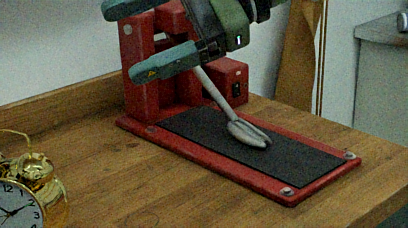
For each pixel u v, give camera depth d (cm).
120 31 119.4
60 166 112.6
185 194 104.4
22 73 120.2
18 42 117.6
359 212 99.8
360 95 209.3
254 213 99.4
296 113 133.5
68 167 112.3
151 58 64.7
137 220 97.5
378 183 107.9
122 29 118.7
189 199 103.0
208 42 64.8
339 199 103.2
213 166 110.4
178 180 108.4
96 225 96.3
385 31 192.7
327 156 112.1
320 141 121.9
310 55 164.6
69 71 127.7
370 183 107.8
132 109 125.9
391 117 204.0
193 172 110.9
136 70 64.3
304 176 105.8
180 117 126.5
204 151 114.4
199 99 132.7
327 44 190.9
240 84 133.9
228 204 101.7
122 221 97.3
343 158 112.3
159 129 122.5
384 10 208.4
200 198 103.3
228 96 132.4
